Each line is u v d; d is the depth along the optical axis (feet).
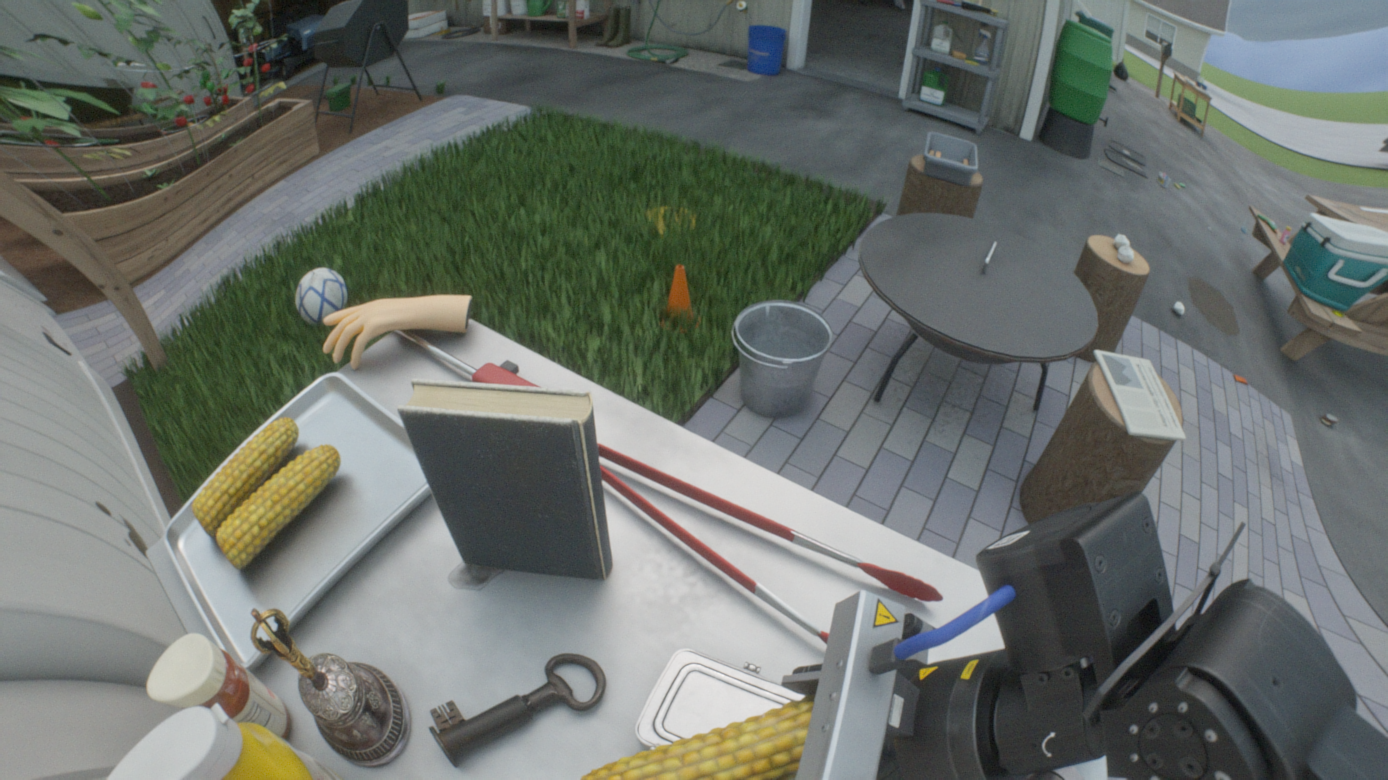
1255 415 6.788
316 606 1.525
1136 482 4.451
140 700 1.638
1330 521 5.273
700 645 1.601
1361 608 4.407
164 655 0.912
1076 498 4.822
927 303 5.447
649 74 14.736
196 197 8.300
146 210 7.376
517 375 2.219
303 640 1.430
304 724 1.226
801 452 5.899
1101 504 0.725
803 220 8.996
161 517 3.796
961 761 0.735
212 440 4.969
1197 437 6.370
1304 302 7.101
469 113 12.403
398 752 1.245
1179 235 11.031
